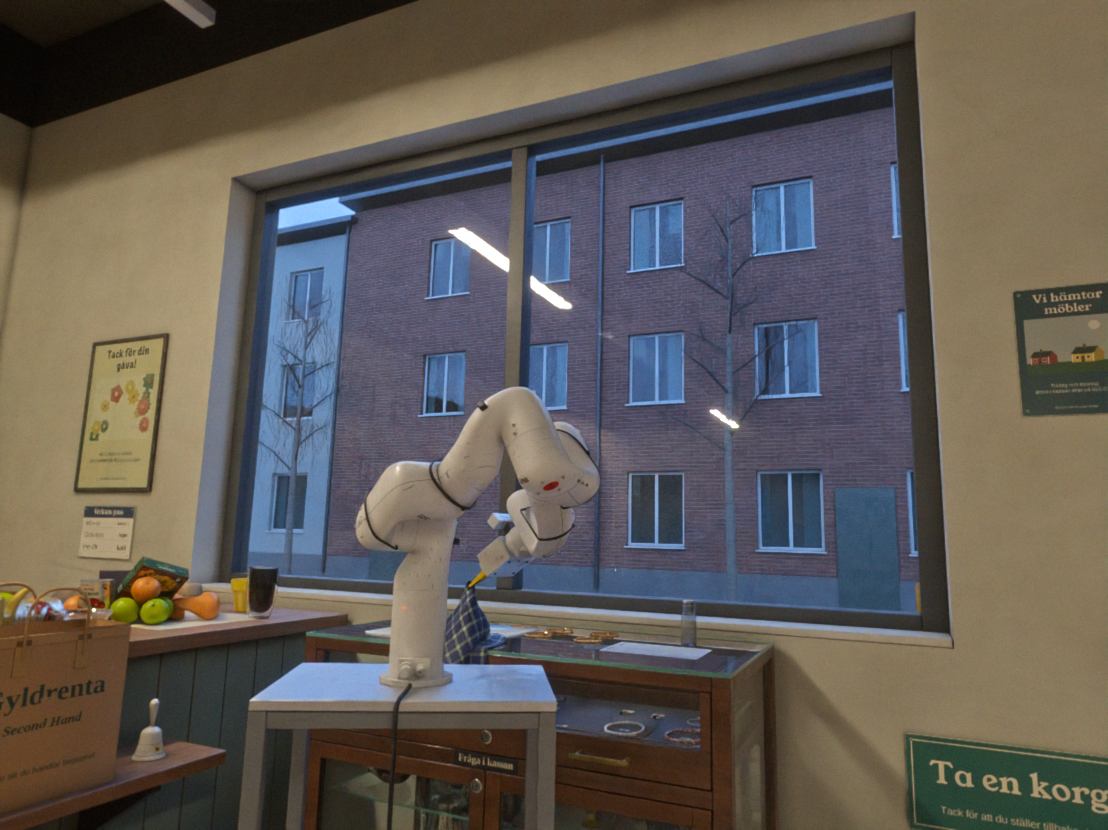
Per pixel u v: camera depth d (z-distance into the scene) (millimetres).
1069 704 1561
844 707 1737
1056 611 1596
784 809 1755
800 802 1743
